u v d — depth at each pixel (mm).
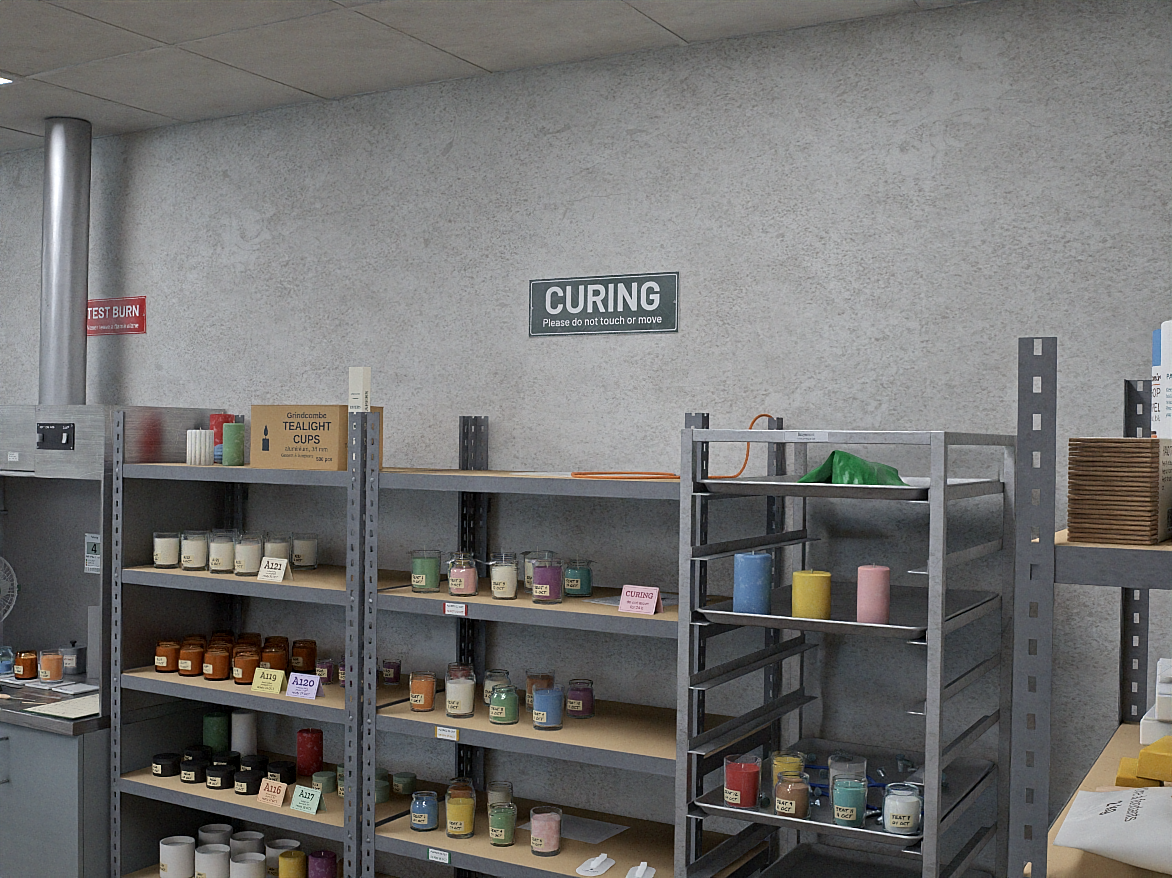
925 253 3019
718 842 3148
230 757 3706
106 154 4433
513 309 3589
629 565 3400
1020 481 1298
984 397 2948
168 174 4277
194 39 3327
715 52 3292
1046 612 1283
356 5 3057
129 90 3836
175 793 3519
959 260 2980
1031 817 1287
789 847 3081
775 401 3202
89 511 4447
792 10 3053
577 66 3495
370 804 3176
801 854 3038
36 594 4586
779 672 3189
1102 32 2824
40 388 4170
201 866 3592
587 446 3467
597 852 3060
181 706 3920
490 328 3627
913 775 2349
